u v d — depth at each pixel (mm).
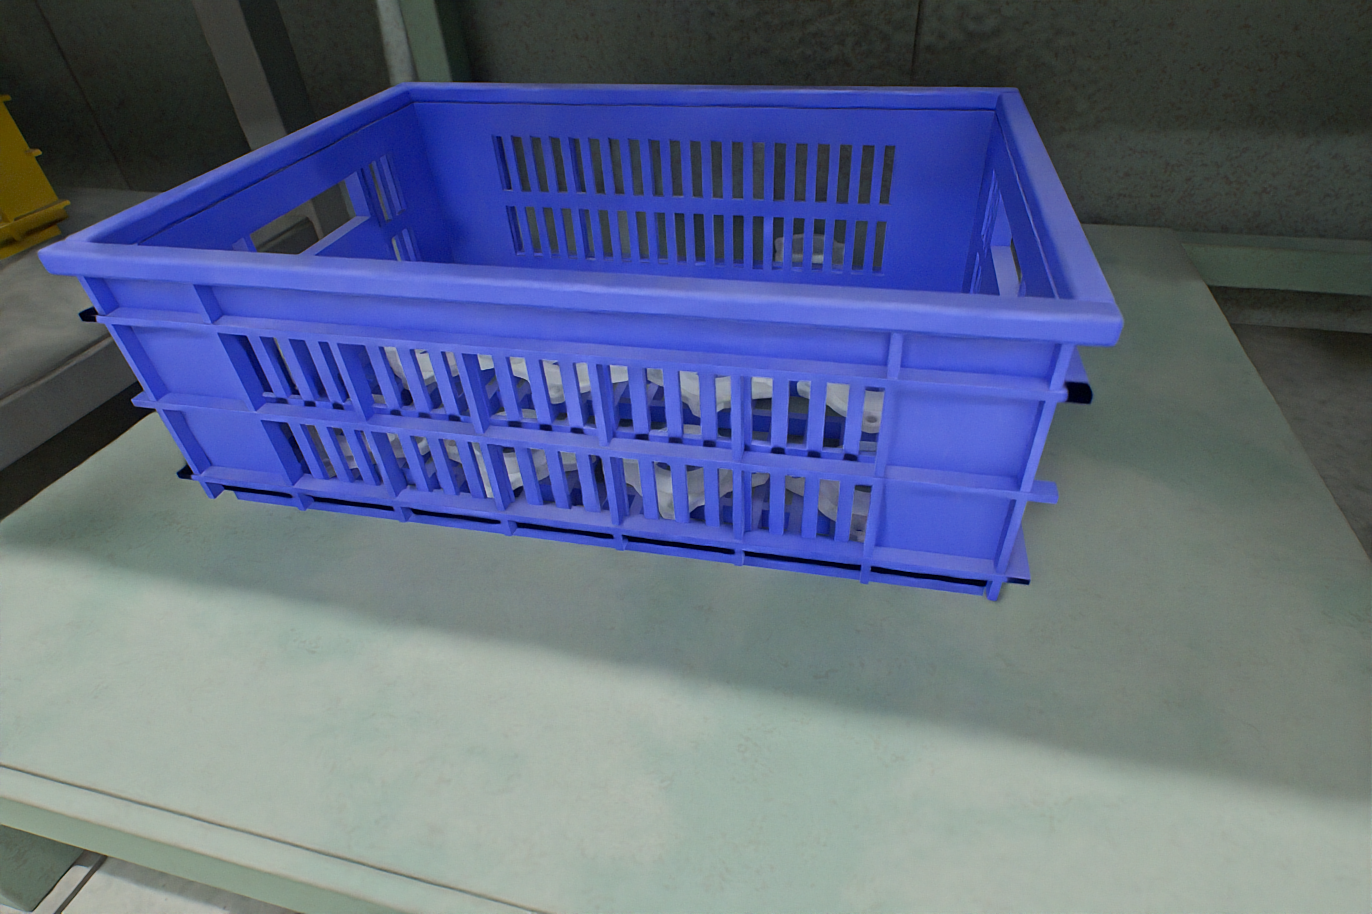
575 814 288
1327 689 317
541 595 376
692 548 379
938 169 523
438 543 408
